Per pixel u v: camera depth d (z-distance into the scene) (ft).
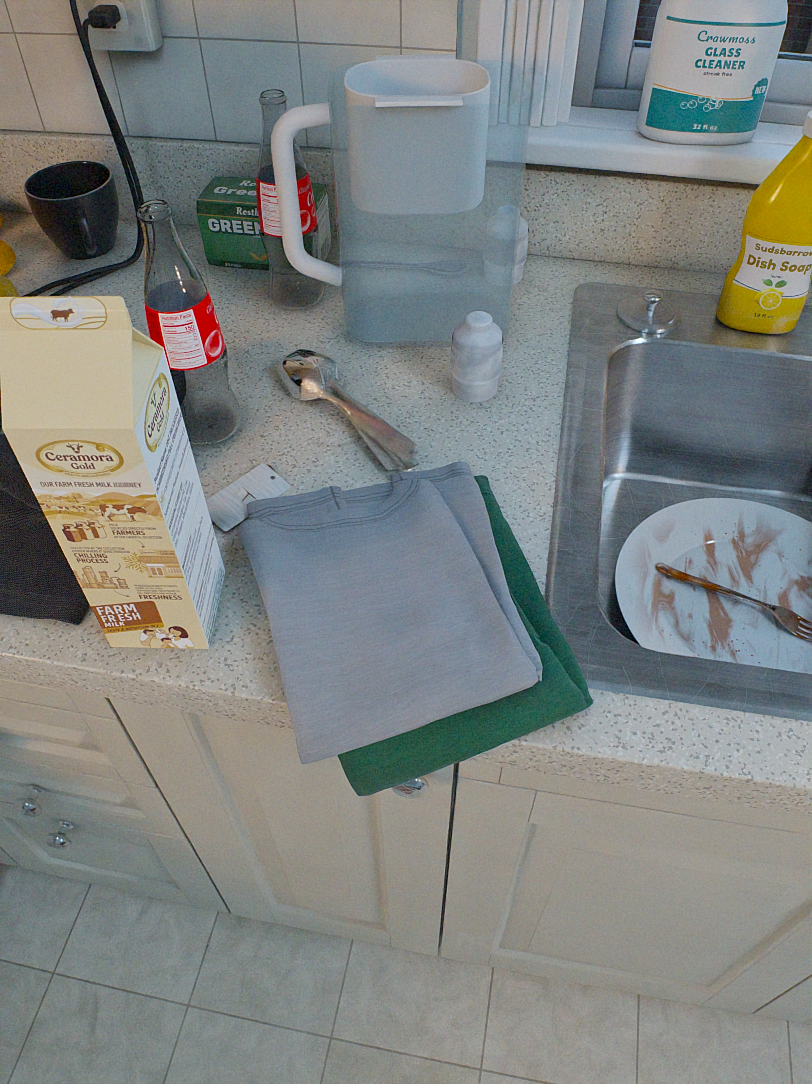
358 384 2.560
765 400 2.772
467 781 2.352
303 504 2.194
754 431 2.867
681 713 1.793
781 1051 3.886
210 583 1.923
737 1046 3.906
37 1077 3.834
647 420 2.922
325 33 2.646
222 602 2.003
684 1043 3.920
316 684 1.775
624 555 2.746
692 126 2.575
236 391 2.542
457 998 4.071
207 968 4.168
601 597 2.722
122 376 1.386
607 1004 4.043
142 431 1.442
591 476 2.272
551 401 2.499
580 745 1.745
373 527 2.110
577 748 1.740
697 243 2.906
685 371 2.755
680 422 2.901
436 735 1.734
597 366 2.601
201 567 1.842
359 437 2.396
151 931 4.288
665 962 3.314
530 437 2.391
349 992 4.093
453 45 2.603
